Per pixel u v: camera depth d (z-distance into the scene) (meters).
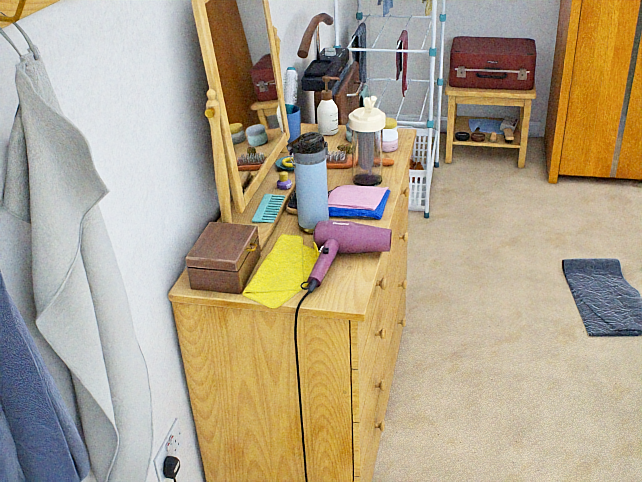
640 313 2.854
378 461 2.311
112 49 1.373
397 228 2.266
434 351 2.753
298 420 1.821
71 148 1.055
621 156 3.705
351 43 3.416
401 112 4.506
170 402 1.794
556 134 3.714
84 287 1.136
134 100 1.479
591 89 3.560
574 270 3.115
